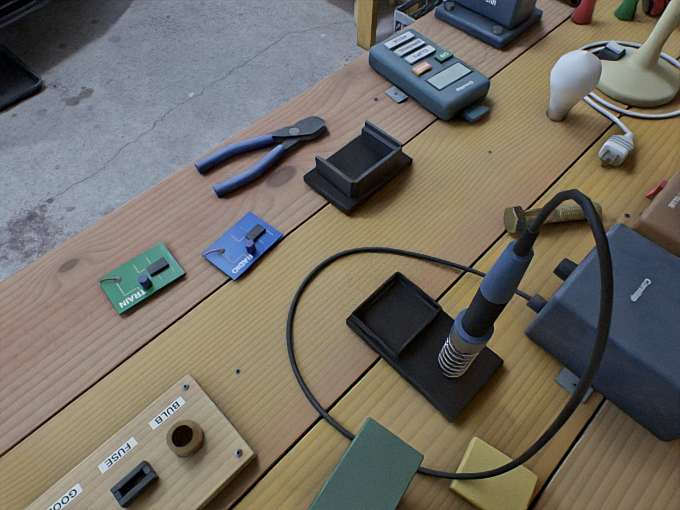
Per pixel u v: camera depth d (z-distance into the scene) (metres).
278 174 0.594
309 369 0.455
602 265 0.201
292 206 0.566
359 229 0.546
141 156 1.856
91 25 2.348
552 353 0.454
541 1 0.806
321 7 2.425
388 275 0.512
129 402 0.439
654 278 0.412
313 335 0.475
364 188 0.555
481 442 0.406
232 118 1.973
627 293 0.404
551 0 0.807
